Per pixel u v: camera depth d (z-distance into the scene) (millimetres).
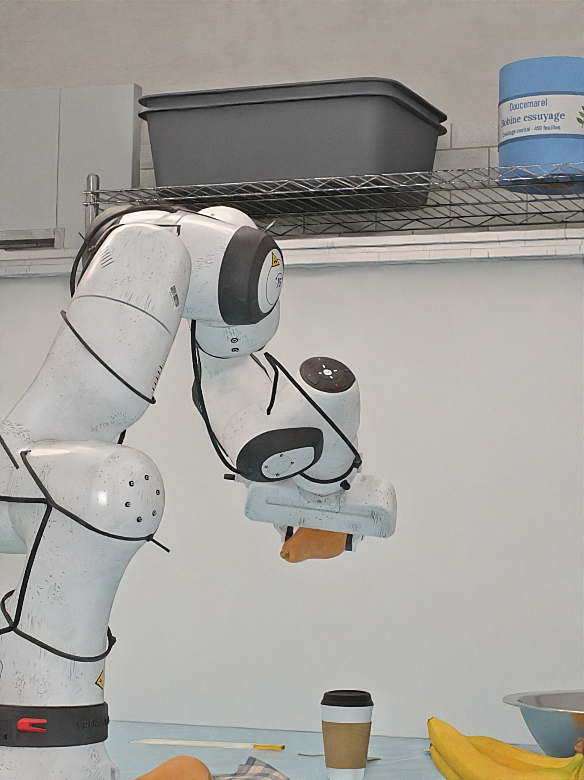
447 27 3566
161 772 1957
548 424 2770
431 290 2850
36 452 1745
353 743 2282
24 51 3924
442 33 3569
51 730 1700
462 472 2810
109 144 3612
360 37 3633
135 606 2982
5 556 3071
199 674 2934
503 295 2810
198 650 2938
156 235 1849
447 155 3545
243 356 2314
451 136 3545
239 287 1904
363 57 3628
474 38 3543
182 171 3330
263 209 3492
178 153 3332
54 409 1794
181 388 2984
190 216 1954
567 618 2737
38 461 1729
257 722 2894
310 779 2308
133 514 1686
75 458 1703
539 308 2789
